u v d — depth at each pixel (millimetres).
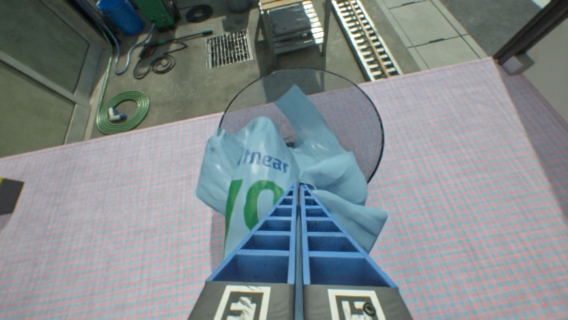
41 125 1196
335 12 1663
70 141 1329
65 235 357
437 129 366
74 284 323
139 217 356
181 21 1864
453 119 371
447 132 362
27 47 1246
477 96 385
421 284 278
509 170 326
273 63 1482
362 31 1575
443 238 297
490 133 354
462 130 361
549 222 292
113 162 408
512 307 259
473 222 301
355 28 1539
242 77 1507
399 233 305
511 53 382
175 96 1498
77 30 1600
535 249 281
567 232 285
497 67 407
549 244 281
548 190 308
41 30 1347
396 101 399
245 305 70
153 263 323
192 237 334
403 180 336
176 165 391
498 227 296
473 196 316
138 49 1763
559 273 268
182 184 373
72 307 310
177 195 366
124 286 314
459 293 270
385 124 381
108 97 1564
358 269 93
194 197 361
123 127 1410
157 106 1476
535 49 368
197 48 1690
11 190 388
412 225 308
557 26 335
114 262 330
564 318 250
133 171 395
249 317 66
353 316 65
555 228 288
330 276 96
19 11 1246
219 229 334
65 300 315
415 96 399
